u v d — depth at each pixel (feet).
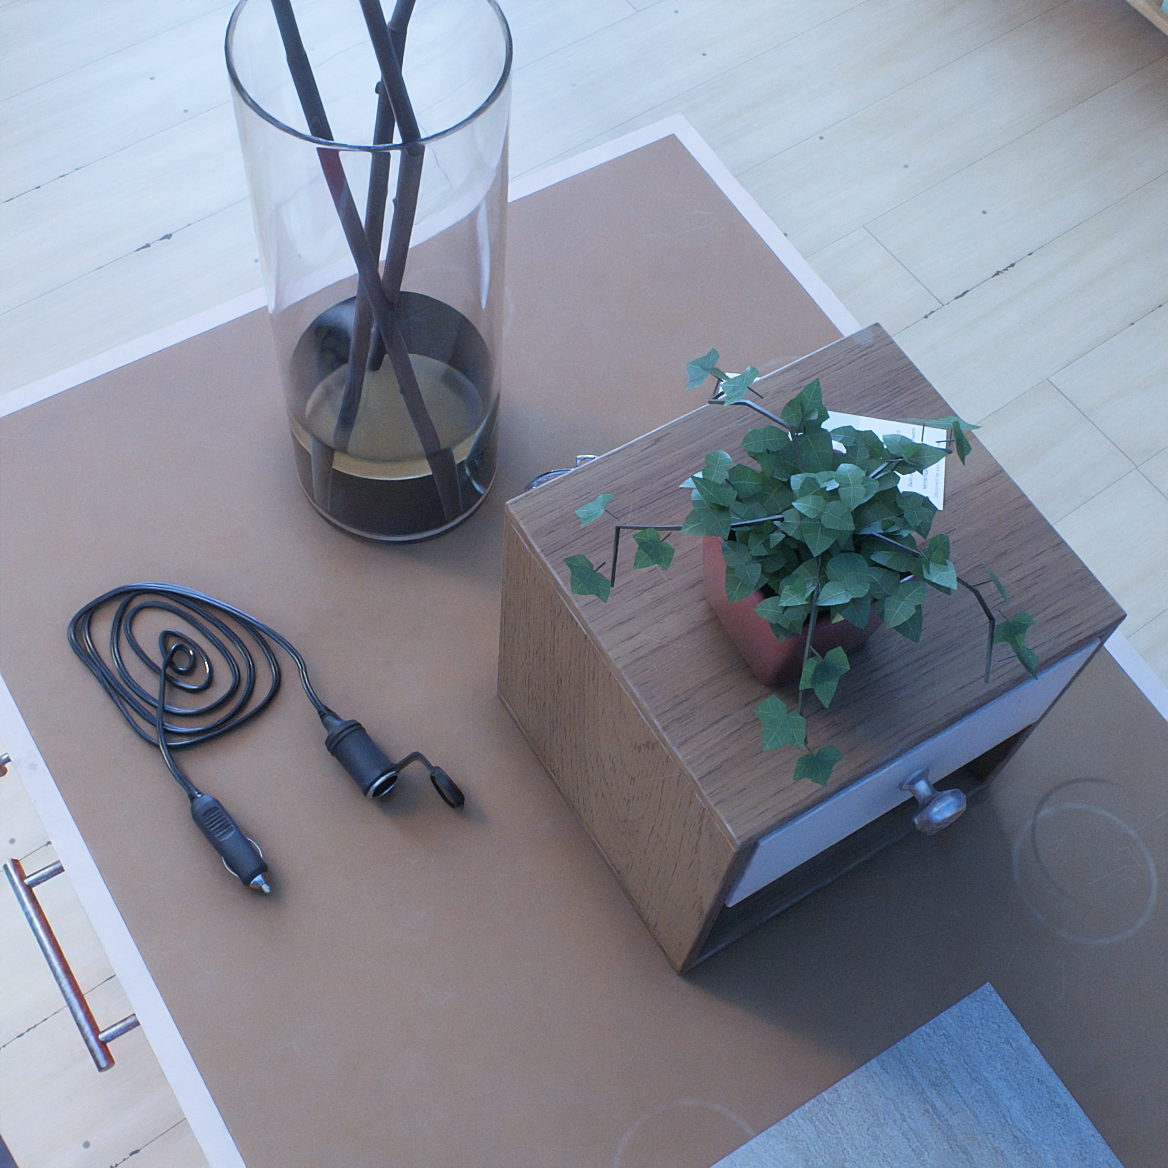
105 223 7.872
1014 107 8.680
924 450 2.473
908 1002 3.290
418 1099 3.132
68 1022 6.024
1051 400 7.743
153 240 7.841
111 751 3.435
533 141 8.324
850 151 8.442
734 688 2.680
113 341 7.536
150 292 7.688
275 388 3.915
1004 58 8.857
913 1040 3.249
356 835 3.382
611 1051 3.202
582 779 3.230
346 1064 3.155
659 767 2.733
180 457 3.802
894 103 8.633
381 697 3.539
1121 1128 3.197
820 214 8.216
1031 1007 3.303
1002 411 7.691
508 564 2.984
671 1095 3.169
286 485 3.785
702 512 2.397
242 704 3.498
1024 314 7.989
